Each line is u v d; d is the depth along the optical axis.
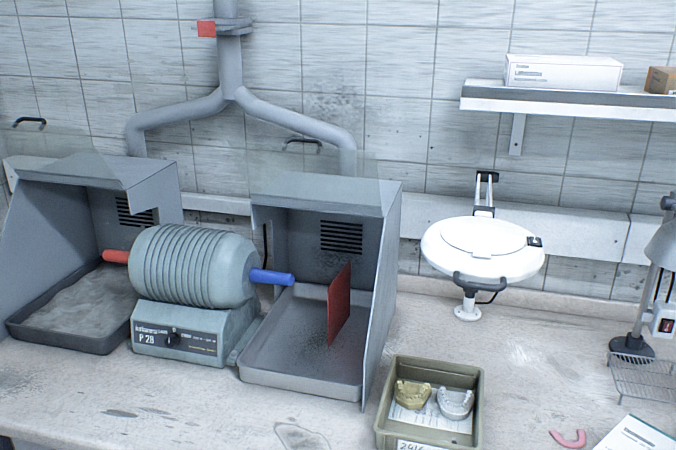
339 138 1.212
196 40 1.286
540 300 1.313
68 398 1.040
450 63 1.164
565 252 1.212
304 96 1.274
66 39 1.370
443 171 1.263
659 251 0.931
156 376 1.099
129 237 1.436
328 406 1.025
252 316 1.245
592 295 1.293
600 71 0.950
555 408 1.024
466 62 1.155
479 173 1.122
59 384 1.075
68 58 1.390
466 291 1.275
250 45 1.258
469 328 1.256
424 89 1.199
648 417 1.004
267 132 1.335
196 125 1.376
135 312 1.142
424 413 1.004
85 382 1.081
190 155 1.415
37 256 1.273
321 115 1.283
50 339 1.174
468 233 0.780
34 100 1.468
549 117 1.158
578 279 1.286
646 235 1.153
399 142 1.262
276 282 1.119
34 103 1.472
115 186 1.135
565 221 1.184
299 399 1.041
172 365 1.130
